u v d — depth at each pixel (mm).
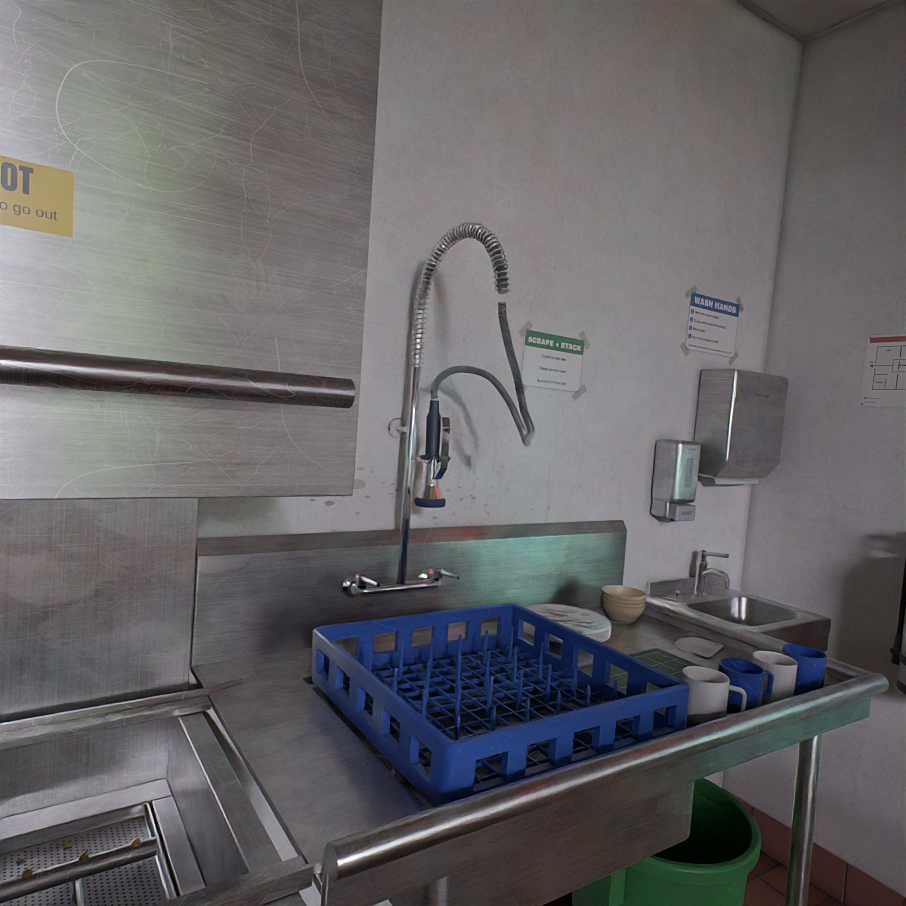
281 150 616
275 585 1398
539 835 922
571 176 1761
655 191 1938
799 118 2243
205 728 1111
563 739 989
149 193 560
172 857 1002
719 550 2280
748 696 1259
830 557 2117
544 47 1673
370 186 667
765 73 2154
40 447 536
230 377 546
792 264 2244
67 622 1090
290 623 1424
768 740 1219
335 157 644
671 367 2054
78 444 550
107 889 956
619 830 1053
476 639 1501
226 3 580
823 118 2177
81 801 1120
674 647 1640
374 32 654
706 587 2237
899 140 1992
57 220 527
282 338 633
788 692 1323
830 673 1465
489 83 1595
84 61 528
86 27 527
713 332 2147
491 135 1613
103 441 559
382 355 1510
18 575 1047
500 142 1629
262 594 1384
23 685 1066
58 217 527
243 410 619
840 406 2103
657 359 2016
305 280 639
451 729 1117
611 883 1308
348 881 761
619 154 1847
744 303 2220
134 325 563
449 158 1555
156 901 939
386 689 1036
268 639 1401
